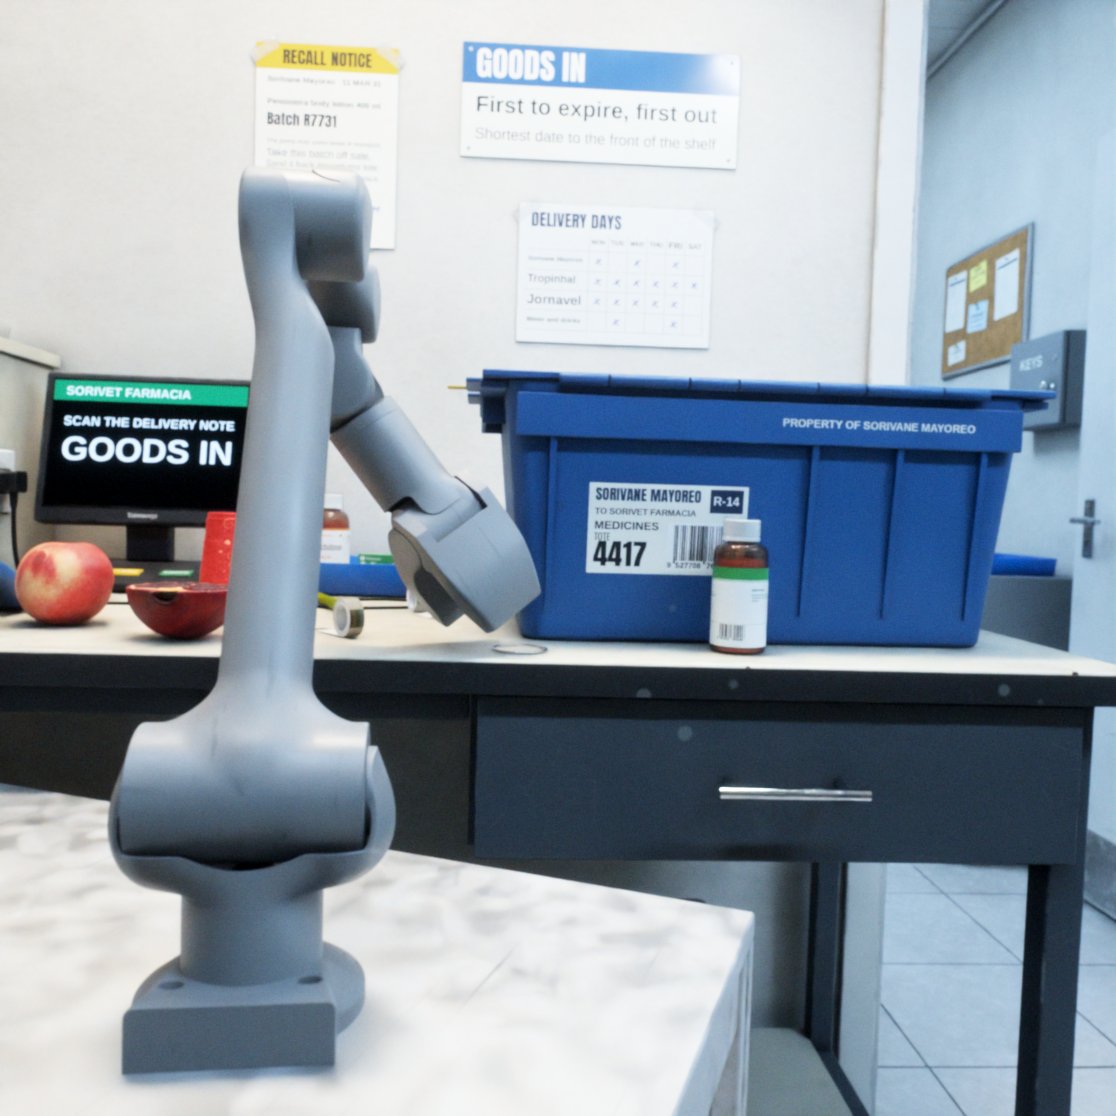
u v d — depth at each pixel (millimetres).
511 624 1038
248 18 1435
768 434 897
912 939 2342
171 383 1360
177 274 1449
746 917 578
